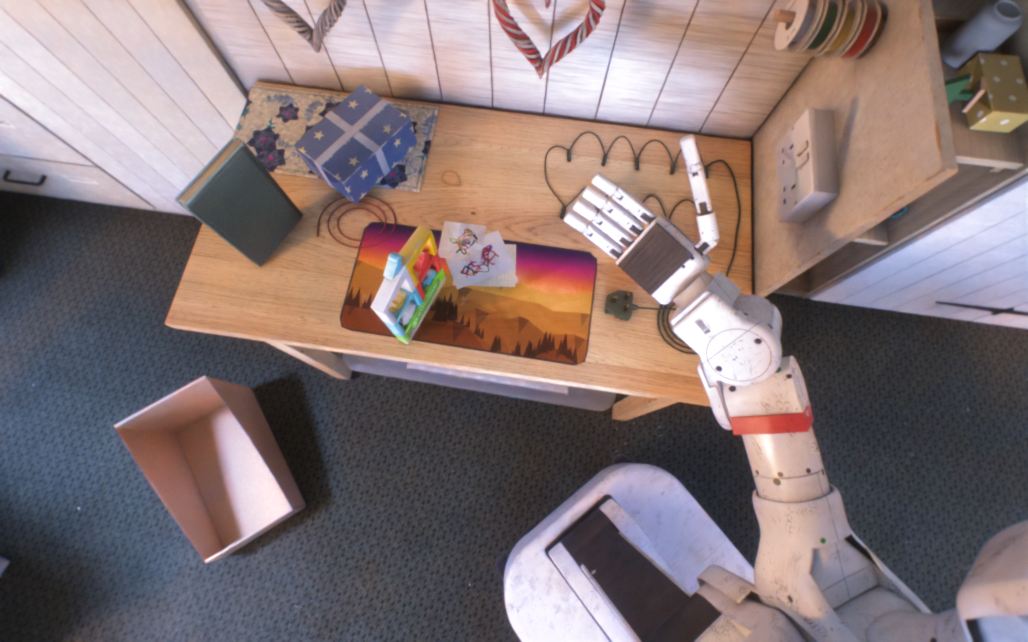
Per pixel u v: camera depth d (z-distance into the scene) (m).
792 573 0.506
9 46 0.978
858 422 1.500
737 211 0.878
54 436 1.489
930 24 0.530
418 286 0.715
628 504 1.074
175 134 1.197
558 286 0.833
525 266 0.844
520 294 0.828
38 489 1.442
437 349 0.800
